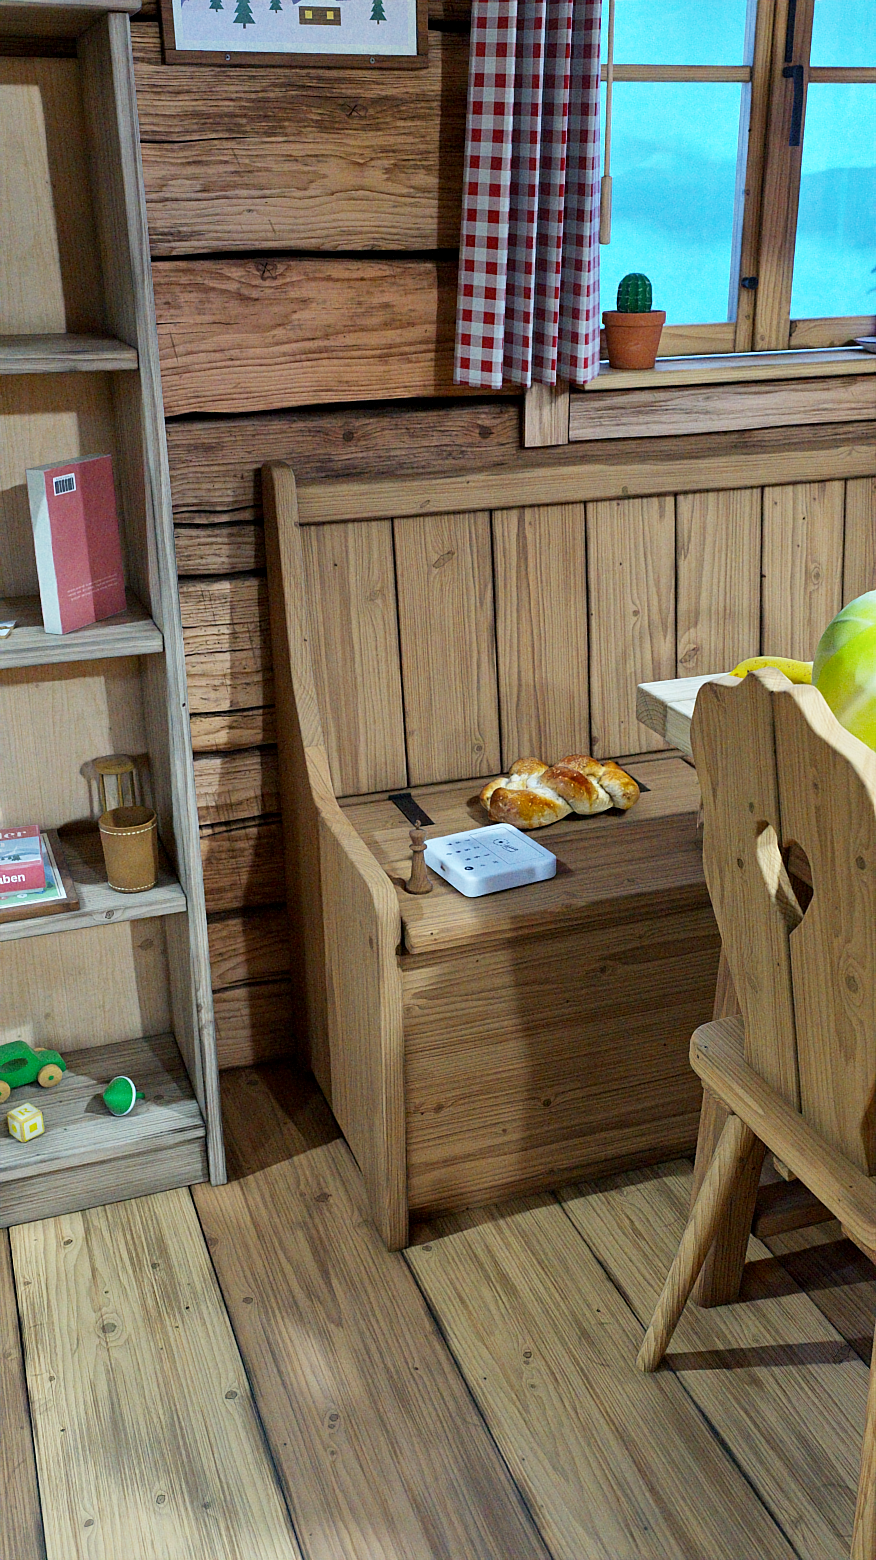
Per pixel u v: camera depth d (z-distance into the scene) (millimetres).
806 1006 1267
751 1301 1763
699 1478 1522
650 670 2170
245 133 1785
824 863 1164
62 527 1664
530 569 2066
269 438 1924
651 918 1820
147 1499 1508
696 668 2196
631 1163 1992
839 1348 1691
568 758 1994
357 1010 1825
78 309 1773
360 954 1770
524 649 2092
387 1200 1820
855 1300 1763
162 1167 1955
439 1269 1820
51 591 1675
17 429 1796
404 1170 1811
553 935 1777
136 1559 1442
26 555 1852
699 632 2183
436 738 2079
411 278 1912
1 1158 1880
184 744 1742
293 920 2128
